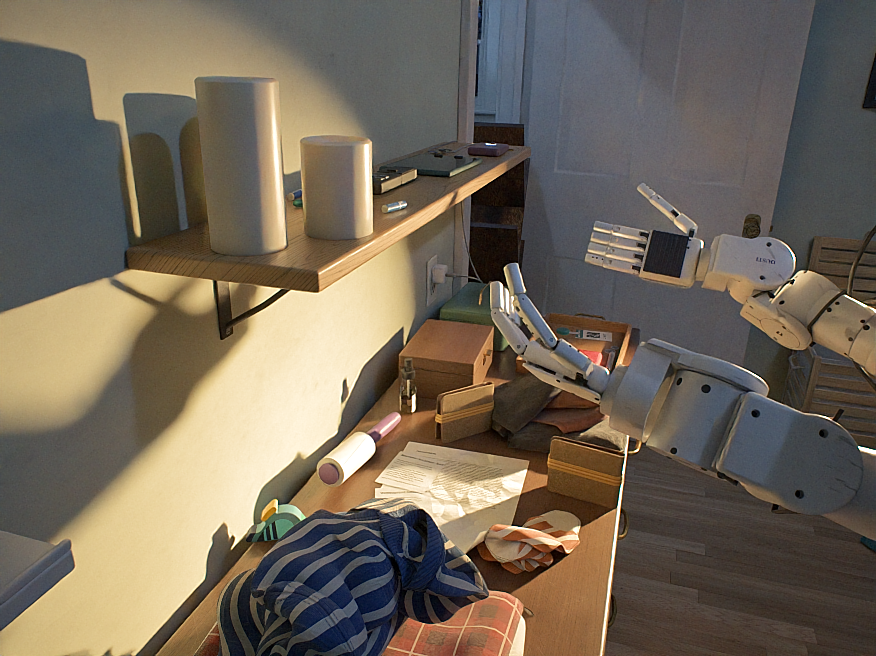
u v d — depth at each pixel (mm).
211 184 639
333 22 1023
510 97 2622
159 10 676
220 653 611
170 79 704
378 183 953
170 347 758
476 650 681
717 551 2246
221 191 636
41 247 580
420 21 1370
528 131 2605
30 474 599
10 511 584
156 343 735
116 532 713
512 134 2163
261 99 616
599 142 2527
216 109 609
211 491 872
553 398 1211
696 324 2617
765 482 564
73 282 617
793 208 2536
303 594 571
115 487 703
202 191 777
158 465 765
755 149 2348
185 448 808
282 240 677
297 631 543
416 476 1090
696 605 2019
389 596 638
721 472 574
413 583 635
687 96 2372
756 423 574
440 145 1511
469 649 684
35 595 462
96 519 683
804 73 2382
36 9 546
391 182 988
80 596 676
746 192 2402
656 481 2615
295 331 1033
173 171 726
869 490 569
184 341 781
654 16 2326
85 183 616
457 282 1849
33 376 589
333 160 692
